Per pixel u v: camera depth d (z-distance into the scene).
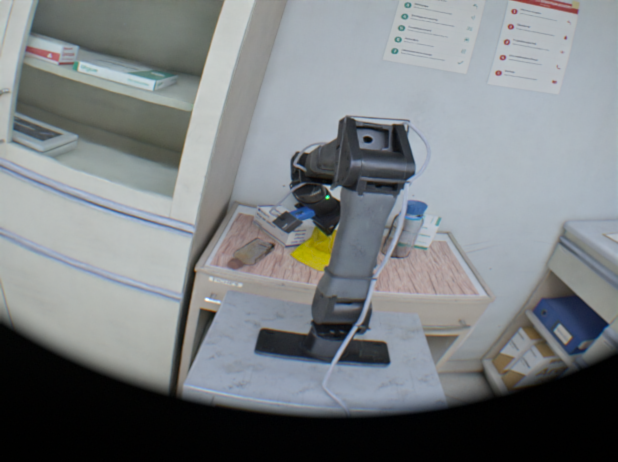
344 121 0.595
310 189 0.759
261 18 0.816
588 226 0.989
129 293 0.622
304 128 1.090
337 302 0.448
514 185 1.073
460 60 1.117
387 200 0.513
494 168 1.080
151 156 0.962
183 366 0.599
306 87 1.105
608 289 0.702
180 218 0.654
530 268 1.030
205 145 0.675
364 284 0.461
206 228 0.773
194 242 0.670
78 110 1.073
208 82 0.690
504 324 0.992
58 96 1.076
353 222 0.497
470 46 1.123
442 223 1.056
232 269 0.670
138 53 1.099
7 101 0.675
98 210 0.651
